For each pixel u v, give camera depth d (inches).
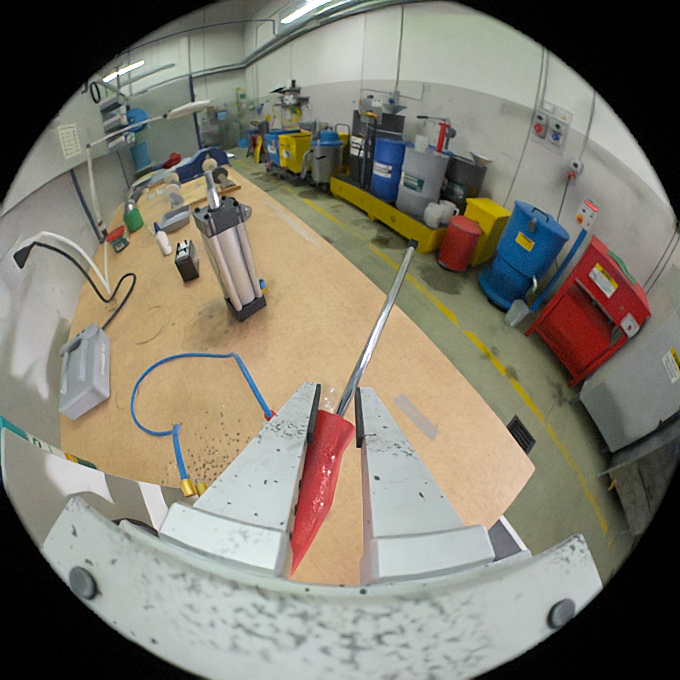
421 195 67.88
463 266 72.20
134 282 17.80
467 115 53.69
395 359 14.07
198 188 30.63
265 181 124.08
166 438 10.63
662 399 15.04
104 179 26.19
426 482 2.25
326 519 9.10
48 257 11.12
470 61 32.82
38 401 7.59
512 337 59.60
